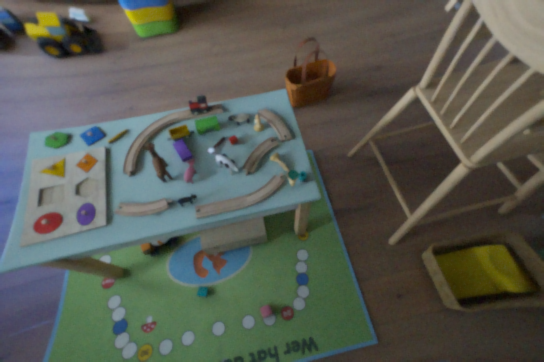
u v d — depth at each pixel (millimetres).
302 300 1269
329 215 1432
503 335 1218
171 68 1897
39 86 1836
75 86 1841
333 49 1935
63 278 1348
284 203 950
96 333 1244
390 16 2050
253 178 992
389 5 2097
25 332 1273
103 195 970
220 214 939
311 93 1653
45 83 1847
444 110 973
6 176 1578
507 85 1035
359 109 1716
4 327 1287
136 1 1827
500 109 995
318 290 1284
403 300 1266
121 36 2028
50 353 1230
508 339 1213
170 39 2013
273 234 1397
